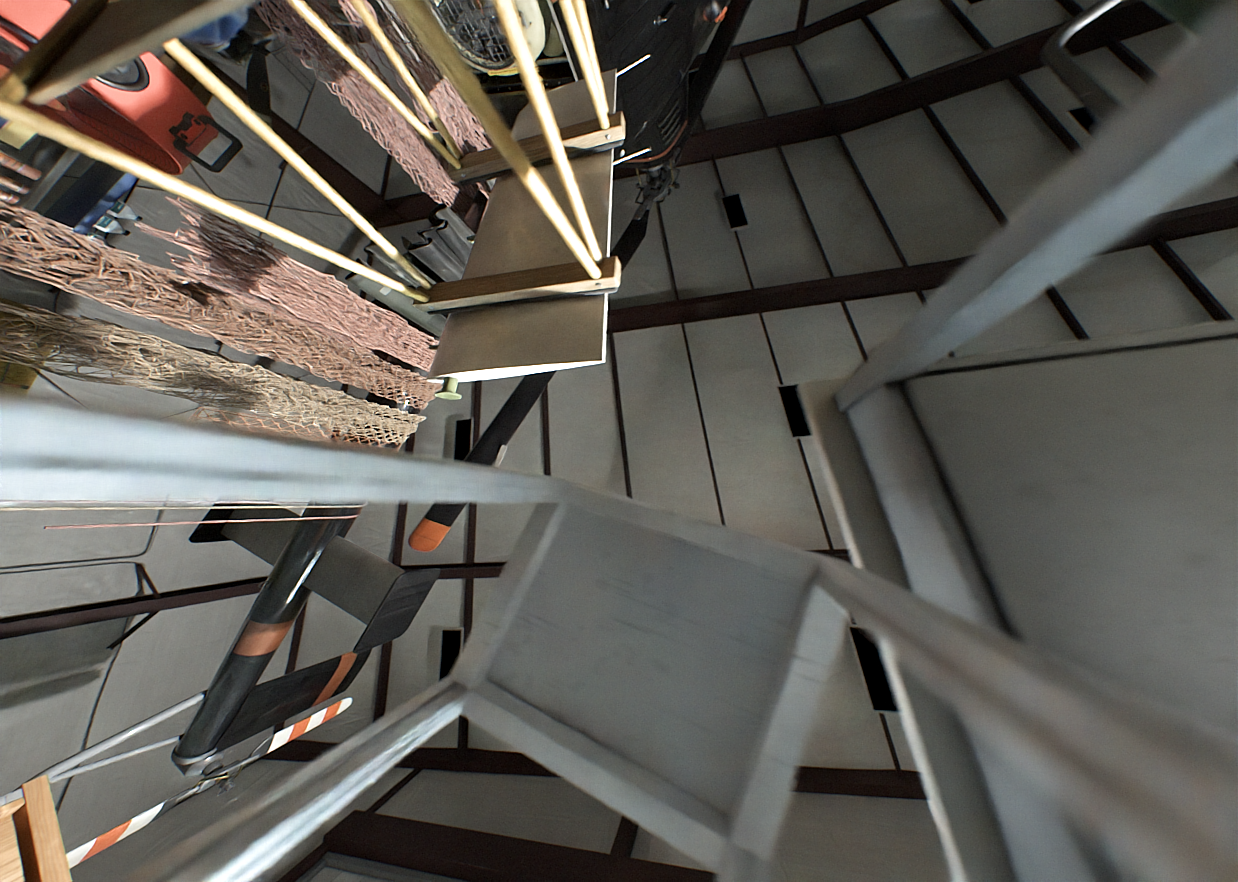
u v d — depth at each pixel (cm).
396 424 205.7
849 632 508.9
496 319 108.0
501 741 579.4
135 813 487.2
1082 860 29.2
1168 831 9.1
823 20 995.8
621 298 841.7
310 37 142.6
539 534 53.6
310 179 79.7
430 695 45.9
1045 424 38.7
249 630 192.3
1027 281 24.5
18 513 450.2
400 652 656.9
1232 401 35.4
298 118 923.9
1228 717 29.1
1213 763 9.1
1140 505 34.6
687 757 43.4
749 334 750.1
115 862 433.7
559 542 56.2
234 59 342.1
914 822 424.3
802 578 43.3
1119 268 618.0
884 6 971.0
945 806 41.7
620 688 47.5
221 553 621.3
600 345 96.0
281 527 214.9
